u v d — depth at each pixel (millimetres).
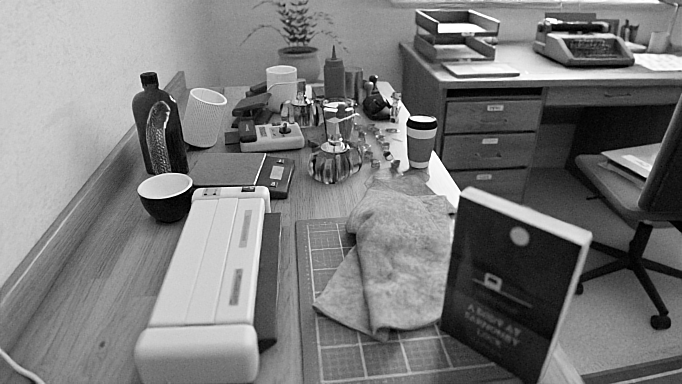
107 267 688
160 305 524
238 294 543
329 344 553
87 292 638
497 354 516
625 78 1692
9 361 500
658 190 1303
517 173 1877
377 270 635
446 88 1647
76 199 750
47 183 684
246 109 1176
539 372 481
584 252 412
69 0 769
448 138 1770
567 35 1904
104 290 642
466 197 471
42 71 680
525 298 461
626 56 1844
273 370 523
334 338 561
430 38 2124
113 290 642
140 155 1047
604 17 2302
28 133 638
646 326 1576
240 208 715
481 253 482
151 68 1214
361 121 1229
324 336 564
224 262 596
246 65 2262
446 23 2069
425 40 2126
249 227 669
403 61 2283
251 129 1052
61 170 728
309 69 1863
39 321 587
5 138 584
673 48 2148
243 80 2297
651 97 1784
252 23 2166
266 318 551
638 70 1797
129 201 863
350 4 2166
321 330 573
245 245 630
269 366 528
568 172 2641
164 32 1346
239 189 764
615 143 2224
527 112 1746
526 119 1760
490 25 1866
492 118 1745
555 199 2368
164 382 483
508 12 2250
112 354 541
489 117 1742
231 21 2153
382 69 2336
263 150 1042
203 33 1921
